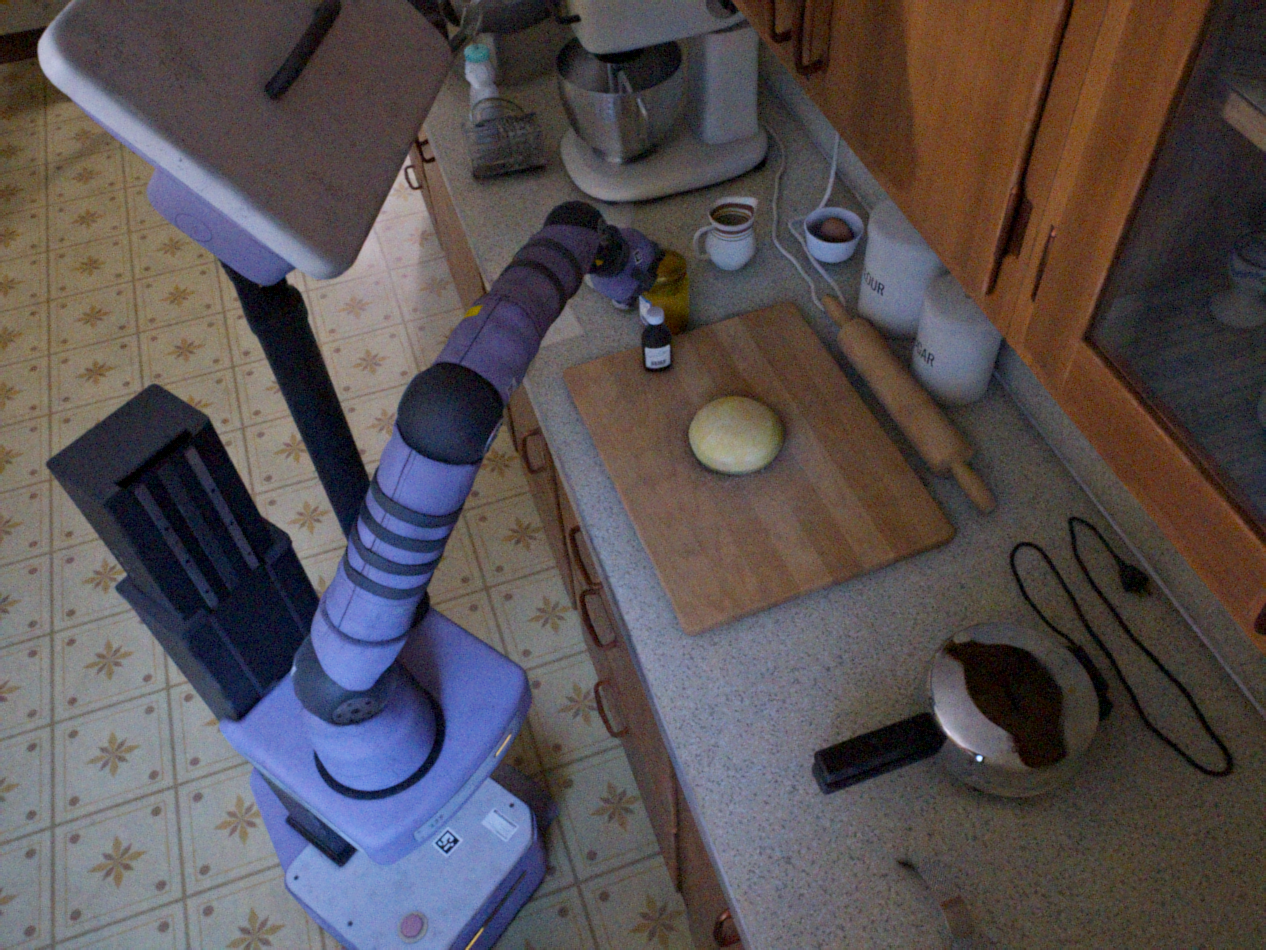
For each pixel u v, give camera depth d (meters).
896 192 1.031
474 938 1.773
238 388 2.832
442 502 1.053
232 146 0.764
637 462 1.421
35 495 2.632
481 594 2.409
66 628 2.394
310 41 0.812
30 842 2.096
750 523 1.353
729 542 1.336
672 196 1.796
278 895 2.015
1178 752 1.165
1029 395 1.457
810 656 1.254
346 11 0.897
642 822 2.075
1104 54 0.709
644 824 2.072
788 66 1.185
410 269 3.104
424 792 1.324
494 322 1.056
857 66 1.011
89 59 0.704
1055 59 0.756
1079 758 1.080
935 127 0.911
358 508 1.284
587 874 2.018
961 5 0.826
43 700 2.285
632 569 1.338
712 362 1.530
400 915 1.739
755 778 1.165
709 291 1.648
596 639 1.617
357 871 1.785
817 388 1.491
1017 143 0.808
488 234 1.752
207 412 2.783
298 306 1.057
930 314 1.396
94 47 0.710
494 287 1.108
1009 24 0.777
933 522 1.344
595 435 1.453
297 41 0.844
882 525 1.344
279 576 1.339
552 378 1.546
